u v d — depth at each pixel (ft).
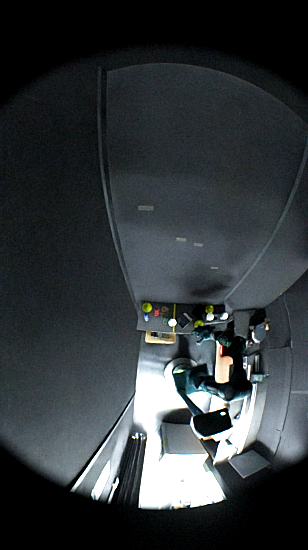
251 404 1.561
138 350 4.966
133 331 3.792
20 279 0.367
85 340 1.071
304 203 0.740
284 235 1.387
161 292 3.256
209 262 2.237
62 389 0.462
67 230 0.770
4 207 0.170
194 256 2.158
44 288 0.579
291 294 2.522
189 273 2.545
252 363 2.691
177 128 0.618
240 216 1.407
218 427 0.457
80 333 0.997
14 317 0.290
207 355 5.212
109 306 1.832
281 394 1.052
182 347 5.535
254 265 2.133
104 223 1.411
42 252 0.542
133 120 0.530
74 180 0.644
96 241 1.295
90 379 0.962
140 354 5.280
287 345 1.938
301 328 1.682
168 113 0.455
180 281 2.795
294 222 1.102
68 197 0.661
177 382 2.625
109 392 1.382
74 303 0.949
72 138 0.344
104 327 1.618
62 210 0.647
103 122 0.460
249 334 3.352
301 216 0.941
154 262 2.371
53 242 0.637
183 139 0.732
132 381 3.465
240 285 2.758
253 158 0.678
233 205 1.304
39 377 0.309
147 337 5.057
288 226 1.219
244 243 1.767
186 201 1.395
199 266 2.351
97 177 0.947
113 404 1.384
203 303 3.648
